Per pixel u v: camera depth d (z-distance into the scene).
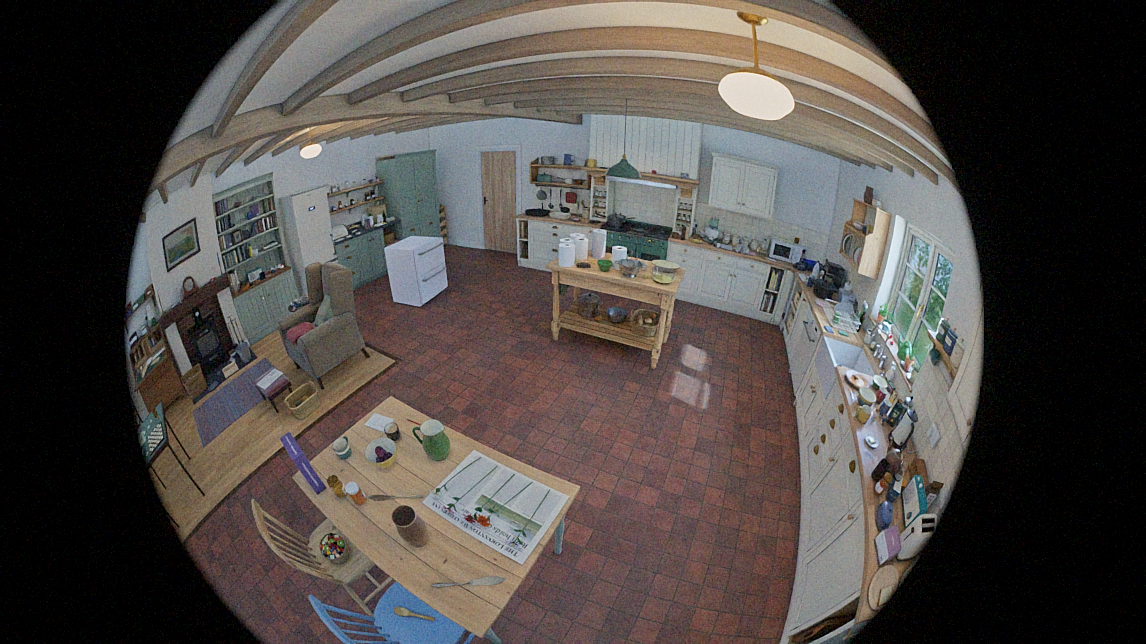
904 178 1.505
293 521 1.710
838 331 2.375
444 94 2.396
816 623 0.816
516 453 2.537
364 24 0.660
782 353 3.711
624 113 3.704
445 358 3.589
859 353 2.250
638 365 3.536
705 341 3.947
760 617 1.239
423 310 4.531
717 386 3.217
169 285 2.097
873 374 1.909
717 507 2.044
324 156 4.270
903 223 1.756
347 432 1.651
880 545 0.707
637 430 2.750
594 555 1.808
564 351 3.746
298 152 3.797
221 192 2.638
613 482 2.305
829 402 1.980
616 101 2.811
